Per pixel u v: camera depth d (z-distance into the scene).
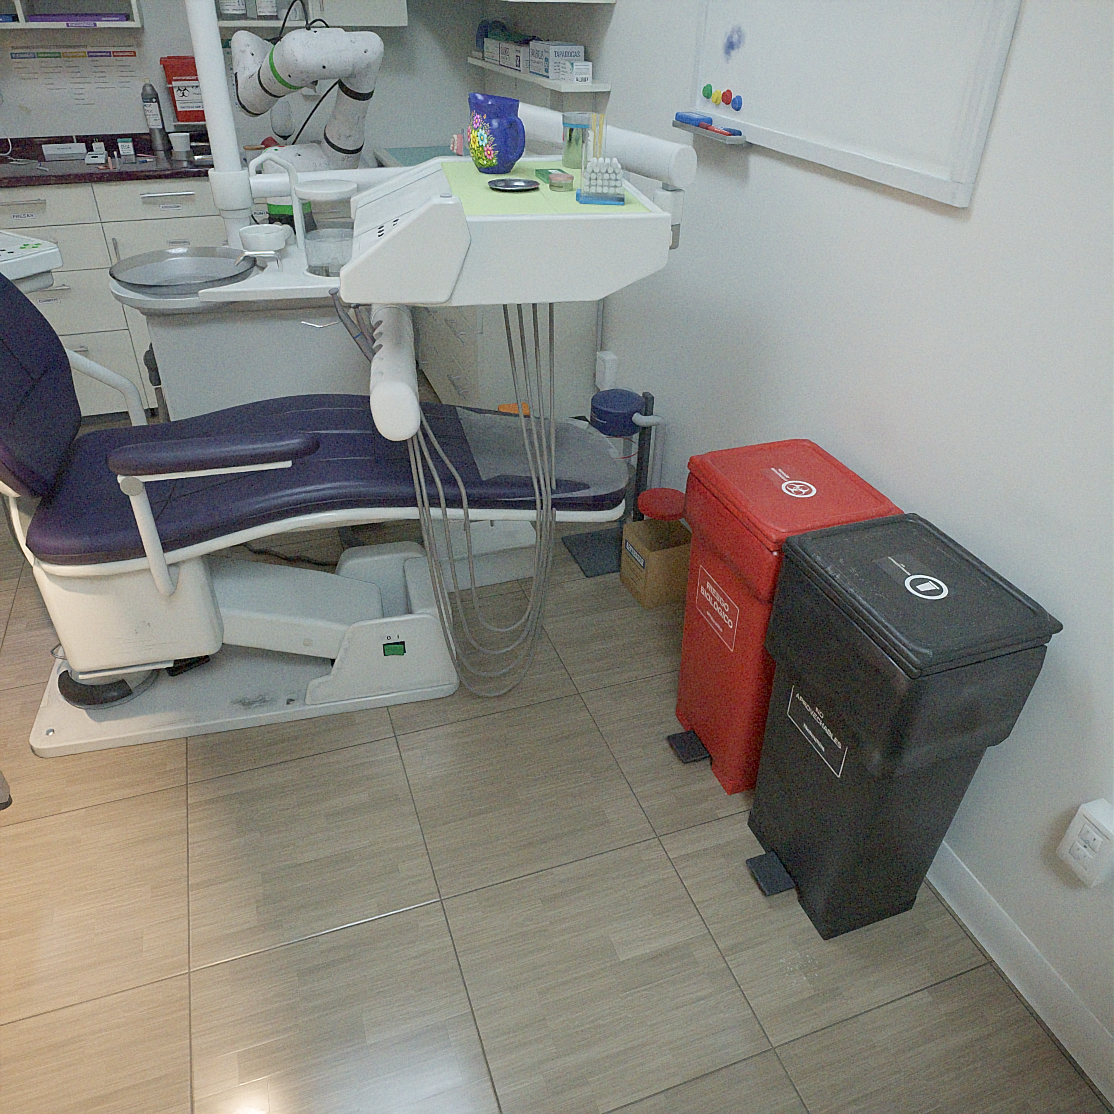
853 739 1.318
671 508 2.279
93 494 1.671
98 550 1.537
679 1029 1.436
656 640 2.284
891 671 1.207
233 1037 1.408
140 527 1.484
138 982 1.481
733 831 1.776
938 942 1.576
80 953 1.522
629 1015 1.454
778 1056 1.402
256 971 1.504
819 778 1.465
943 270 1.396
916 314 1.471
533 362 2.790
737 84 1.825
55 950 1.525
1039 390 1.263
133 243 2.961
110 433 1.878
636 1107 1.334
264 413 1.883
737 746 1.767
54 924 1.567
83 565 1.561
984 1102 1.346
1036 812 1.410
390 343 1.580
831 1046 1.417
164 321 1.947
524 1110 1.327
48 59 2.994
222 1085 1.346
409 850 1.721
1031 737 1.393
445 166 1.668
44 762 1.888
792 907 1.632
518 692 2.108
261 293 1.815
